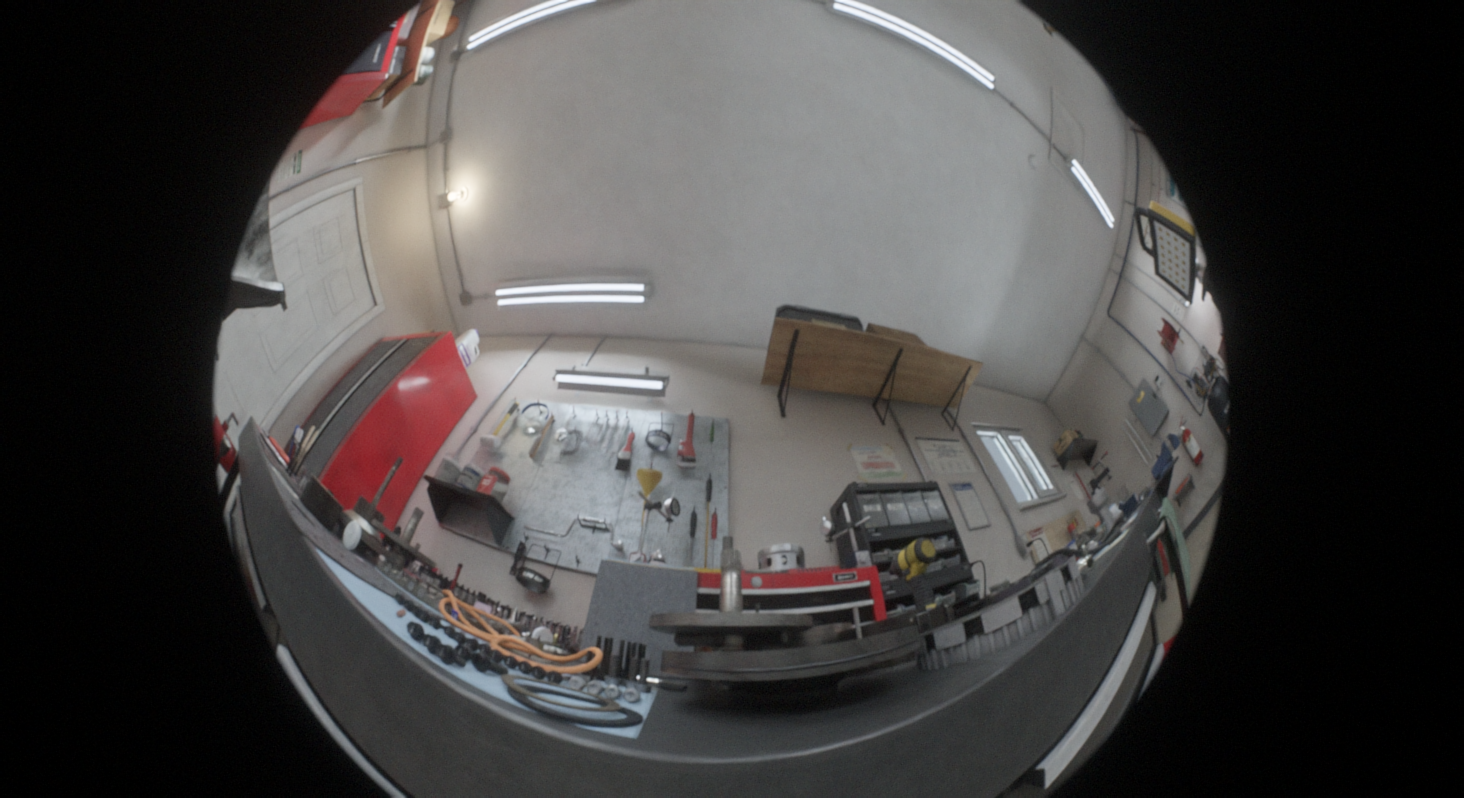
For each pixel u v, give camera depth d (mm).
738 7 474
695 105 988
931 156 1016
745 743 73
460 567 613
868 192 1274
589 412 1377
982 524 1042
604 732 69
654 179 1292
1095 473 1319
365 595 69
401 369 806
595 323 1917
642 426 1347
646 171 1255
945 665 136
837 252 1558
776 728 93
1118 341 983
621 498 1052
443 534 770
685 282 1734
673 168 1252
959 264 1470
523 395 1442
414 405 873
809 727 87
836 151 1131
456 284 1584
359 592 64
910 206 1281
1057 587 93
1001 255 1332
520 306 1715
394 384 735
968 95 589
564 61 651
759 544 991
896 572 513
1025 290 1455
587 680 182
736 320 1910
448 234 1296
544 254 1547
